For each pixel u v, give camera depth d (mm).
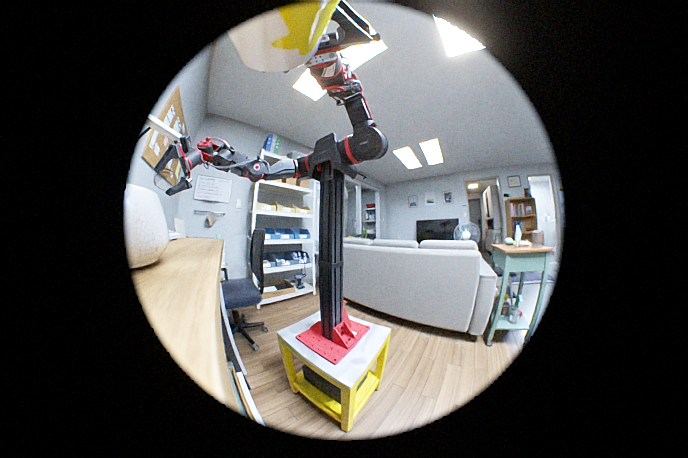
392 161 2740
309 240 1754
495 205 2549
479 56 386
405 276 1018
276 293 1375
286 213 1541
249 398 212
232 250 1354
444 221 2898
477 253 675
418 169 2999
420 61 673
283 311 1231
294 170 513
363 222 4442
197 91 548
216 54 411
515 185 1769
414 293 945
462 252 753
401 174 3397
